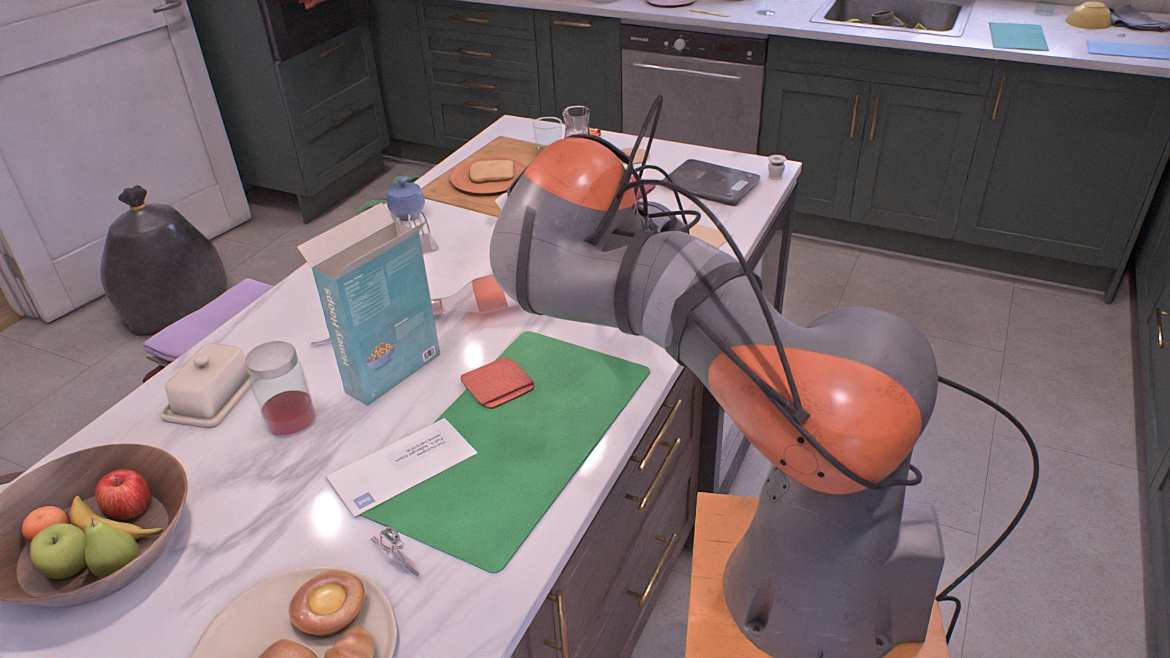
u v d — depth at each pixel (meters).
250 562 1.265
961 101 3.082
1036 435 2.713
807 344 0.894
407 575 1.238
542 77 3.764
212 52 3.602
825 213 3.551
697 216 1.145
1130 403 2.818
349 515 1.332
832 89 3.255
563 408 1.510
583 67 3.660
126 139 3.404
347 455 1.439
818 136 3.389
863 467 0.856
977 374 2.959
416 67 4.023
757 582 1.092
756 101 3.394
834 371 0.869
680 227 1.437
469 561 1.249
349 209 4.058
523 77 3.806
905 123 3.217
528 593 1.207
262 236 3.877
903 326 0.925
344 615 1.147
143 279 3.175
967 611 2.209
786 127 3.424
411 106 4.166
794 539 1.017
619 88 3.634
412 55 3.995
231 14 3.439
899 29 3.093
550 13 3.577
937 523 1.068
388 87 4.161
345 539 1.295
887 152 3.307
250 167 3.903
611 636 1.801
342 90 3.883
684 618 2.218
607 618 1.715
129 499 1.297
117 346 3.241
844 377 0.865
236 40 3.506
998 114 3.054
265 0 3.328
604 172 1.050
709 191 2.114
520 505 1.332
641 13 3.366
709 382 0.965
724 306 0.943
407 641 1.151
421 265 1.525
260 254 3.751
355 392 1.540
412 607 1.194
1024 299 3.306
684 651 2.142
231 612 1.184
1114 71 2.793
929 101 3.129
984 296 3.330
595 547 1.530
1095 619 2.179
